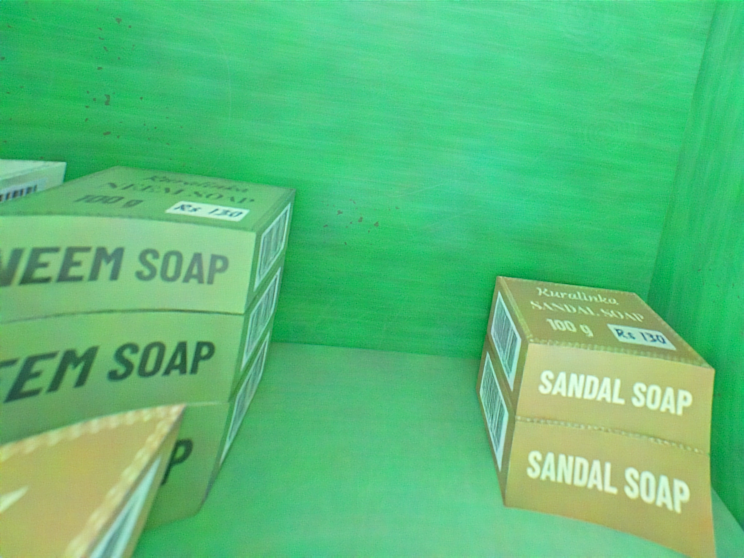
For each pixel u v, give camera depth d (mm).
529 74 264
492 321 244
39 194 182
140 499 128
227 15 241
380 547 179
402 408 233
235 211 188
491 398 226
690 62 274
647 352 202
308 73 250
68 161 242
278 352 257
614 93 271
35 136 240
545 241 278
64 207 172
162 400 176
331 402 229
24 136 239
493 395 224
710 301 240
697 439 205
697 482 206
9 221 165
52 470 125
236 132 249
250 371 203
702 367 202
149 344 173
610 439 200
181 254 170
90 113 240
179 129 246
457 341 279
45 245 166
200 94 245
